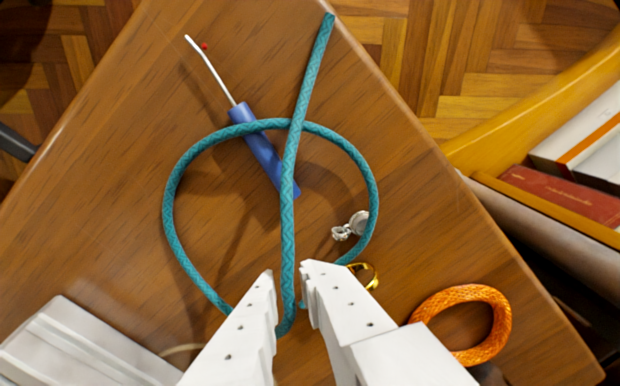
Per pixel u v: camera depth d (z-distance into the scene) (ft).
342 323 0.234
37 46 1.865
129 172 0.436
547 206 1.582
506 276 0.586
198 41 0.371
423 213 0.507
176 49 0.373
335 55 0.391
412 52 2.057
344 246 0.523
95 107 0.394
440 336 0.646
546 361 0.717
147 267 0.509
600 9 2.025
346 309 0.252
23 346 0.426
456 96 2.211
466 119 2.293
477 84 2.185
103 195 0.448
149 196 0.454
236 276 0.532
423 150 0.458
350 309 0.251
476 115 2.285
